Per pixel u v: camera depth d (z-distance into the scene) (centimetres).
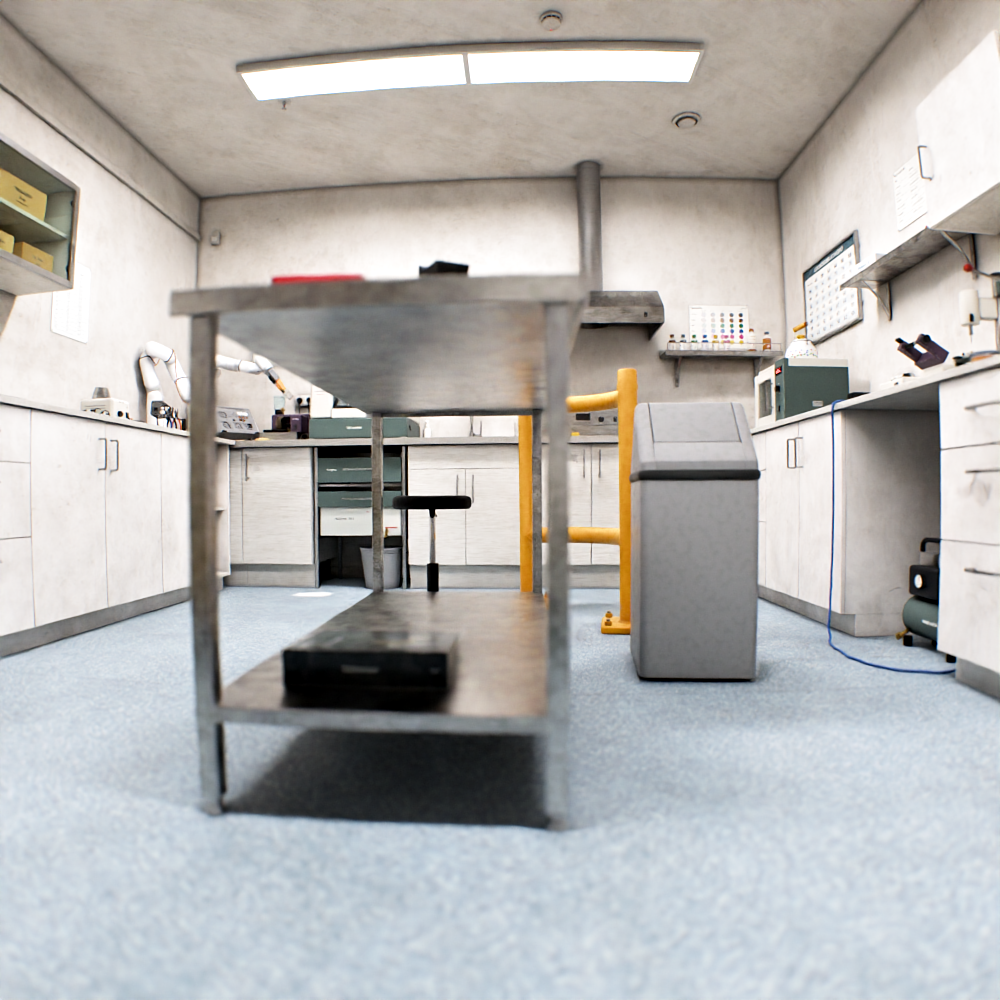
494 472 380.7
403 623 178.0
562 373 99.9
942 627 173.1
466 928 76.5
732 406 196.7
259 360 416.3
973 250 228.6
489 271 437.7
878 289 305.8
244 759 129.5
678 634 184.8
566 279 98.5
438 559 383.2
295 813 106.8
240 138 370.7
